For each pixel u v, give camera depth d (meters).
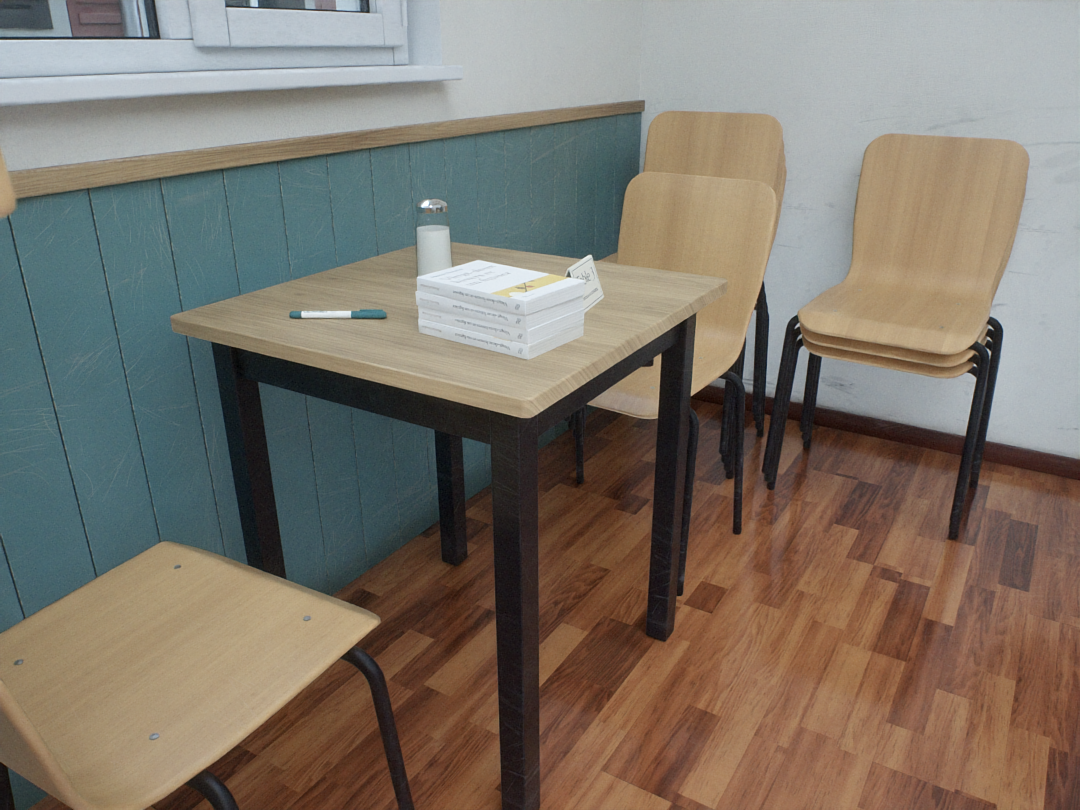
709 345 2.012
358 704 1.552
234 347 1.290
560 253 2.408
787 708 1.536
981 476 2.369
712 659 1.663
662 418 1.533
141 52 1.317
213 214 1.402
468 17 1.873
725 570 1.949
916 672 1.622
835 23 2.291
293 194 1.539
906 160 2.197
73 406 1.261
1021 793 1.350
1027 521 2.140
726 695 1.569
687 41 2.518
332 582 1.853
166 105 1.303
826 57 2.332
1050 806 1.325
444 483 1.890
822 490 2.300
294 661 0.985
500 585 1.142
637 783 1.381
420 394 1.118
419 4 1.810
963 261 2.152
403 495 2.009
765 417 2.759
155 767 0.837
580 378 1.056
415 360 1.083
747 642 1.710
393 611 1.812
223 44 1.414
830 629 1.746
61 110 1.169
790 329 2.095
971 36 2.135
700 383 1.803
